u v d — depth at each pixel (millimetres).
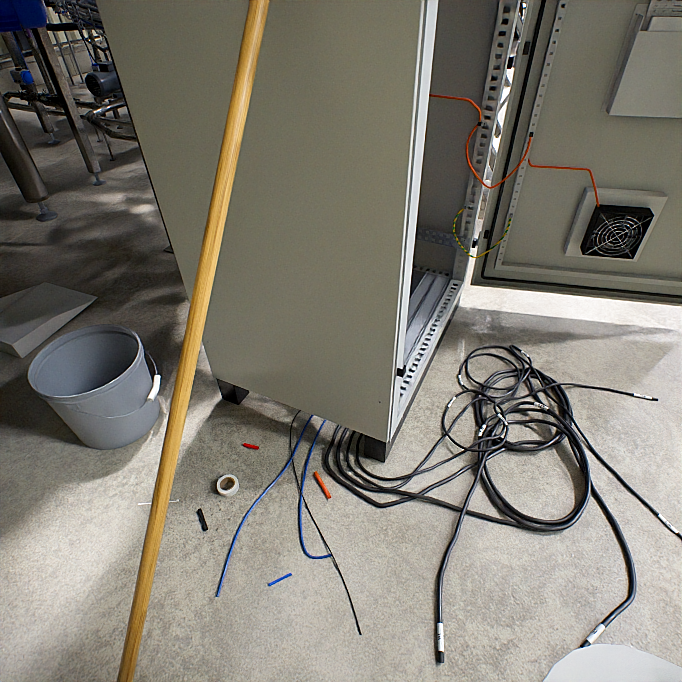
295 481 1211
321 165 753
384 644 930
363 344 980
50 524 1133
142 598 676
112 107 2743
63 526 1128
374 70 625
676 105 1176
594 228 1385
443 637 938
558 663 297
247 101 574
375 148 694
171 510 1155
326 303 951
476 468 1232
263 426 1349
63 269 2010
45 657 923
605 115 1256
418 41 580
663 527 1103
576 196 1416
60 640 945
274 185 820
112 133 2590
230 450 1288
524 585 1010
